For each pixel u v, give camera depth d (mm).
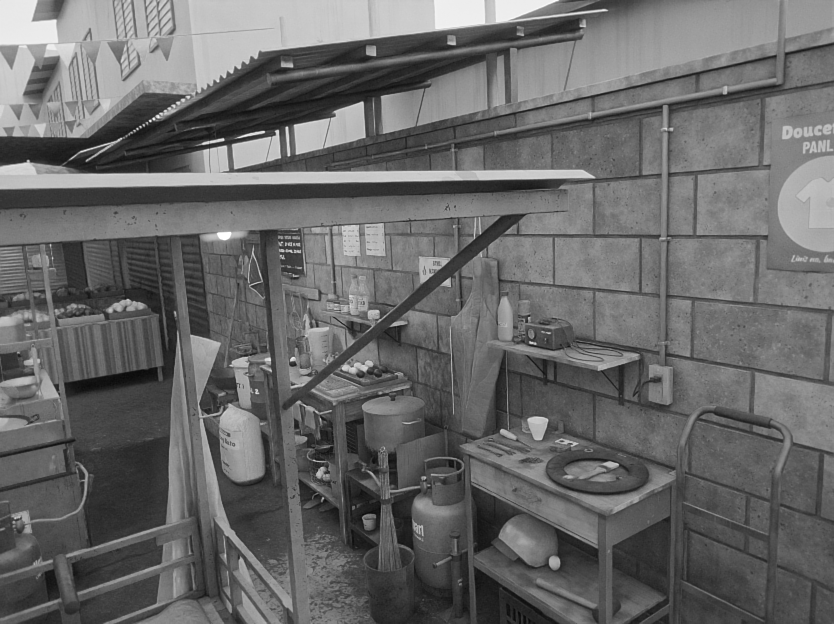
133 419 5653
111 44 5558
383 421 2995
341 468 3271
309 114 4990
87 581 3115
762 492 1937
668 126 2023
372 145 3505
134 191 468
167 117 3120
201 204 475
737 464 1991
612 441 2390
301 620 1437
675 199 2047
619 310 2285
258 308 5306
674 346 2120
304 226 525
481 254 2770
